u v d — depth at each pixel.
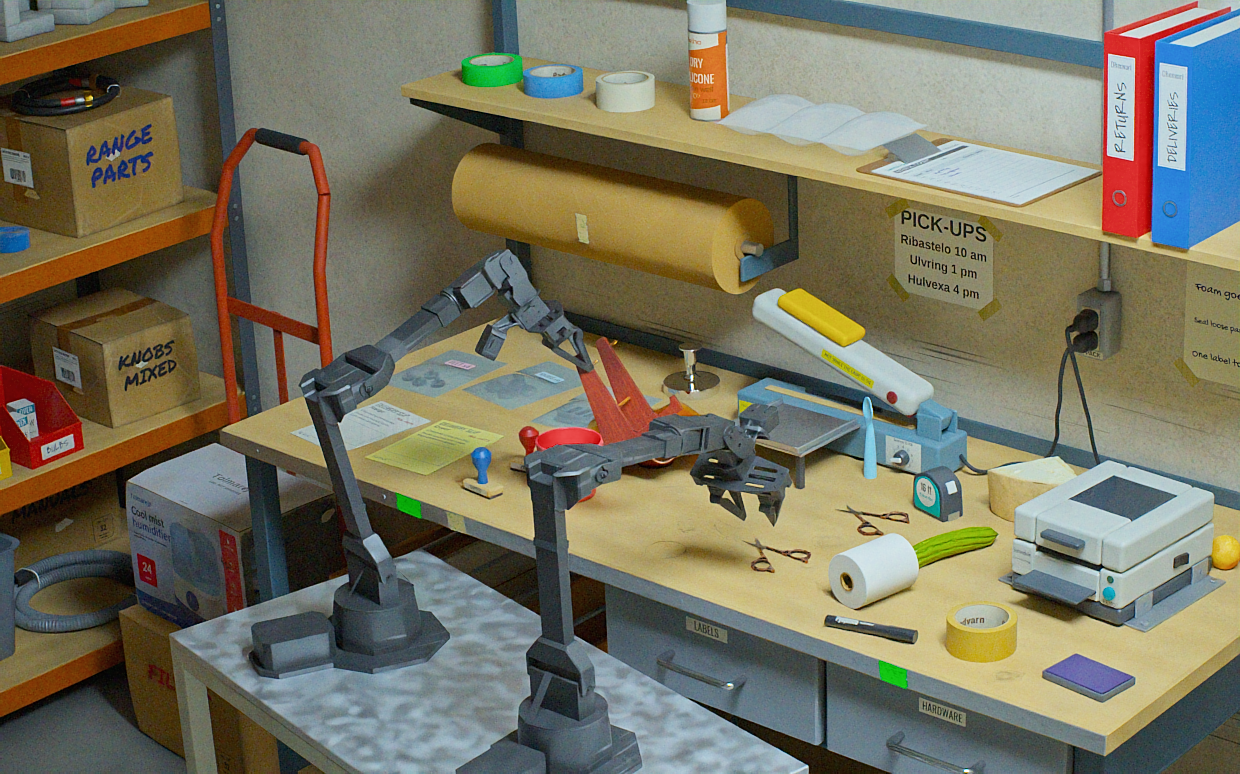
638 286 4.729
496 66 4.522
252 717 3.781
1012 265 4.127
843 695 3.646
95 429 5.399
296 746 3.681
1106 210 3.610
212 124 5.461
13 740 5.266
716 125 4.226
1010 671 3.487
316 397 3.716
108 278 5.909
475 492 4.145
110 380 5.353
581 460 3.395
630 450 3.473
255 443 4.400
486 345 3.850
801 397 4.291
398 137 5.060
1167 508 3.640
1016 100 4.022
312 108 5.215
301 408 4.534
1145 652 3.515
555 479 3.356
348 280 5.301
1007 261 4.132
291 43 5.200
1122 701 3.387
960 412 4.295
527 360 4.708
